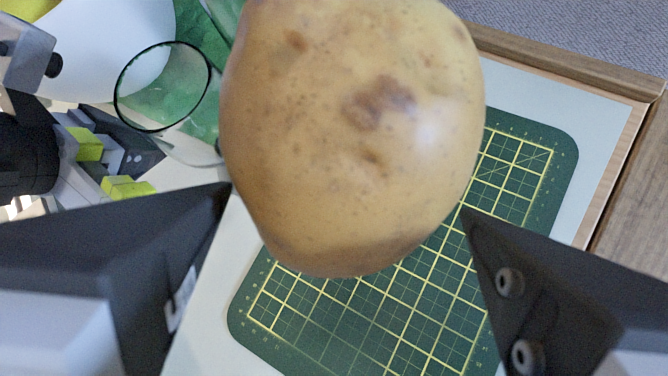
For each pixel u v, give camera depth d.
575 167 0.292
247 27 0.075
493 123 0.319
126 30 0.310
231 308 0.314
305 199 0.071
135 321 0.055
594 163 0.293
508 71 0.336
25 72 0.189
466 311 0.274
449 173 0.074
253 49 0.071
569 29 1.308
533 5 1.373
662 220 0.269
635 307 0.053
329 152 0.067
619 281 0.062
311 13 0.069
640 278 0.065
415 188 0.071
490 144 0.313
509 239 0.080
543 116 0.315
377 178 0.069
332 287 0.301
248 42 0.073
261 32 0.071
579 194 0.288
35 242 0.051
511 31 1.356
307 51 0.067
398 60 0.066
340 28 0.068
